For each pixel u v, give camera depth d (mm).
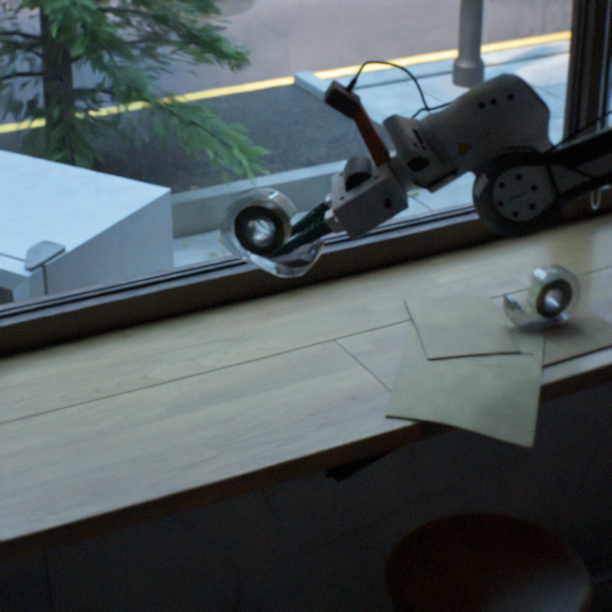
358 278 2267
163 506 1700
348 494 2211
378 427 1831
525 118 1537
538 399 1930
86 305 2085
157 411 1887
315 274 2251
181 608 2146
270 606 2231
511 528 2002
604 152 1451
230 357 2026
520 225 1469
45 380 1975
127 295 2113
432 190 1589
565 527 2494
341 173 1671
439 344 2023
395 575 1909
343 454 1802
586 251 2340
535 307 2054
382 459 2215
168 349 2055
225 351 2044
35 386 1960
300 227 1675
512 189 1458
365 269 2293
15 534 1625
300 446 1794
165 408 1894
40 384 1965
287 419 1858
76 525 1652
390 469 2231
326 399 1905
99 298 2106
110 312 2104
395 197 1561
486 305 2146
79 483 1725
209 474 1738
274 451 1784
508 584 1881
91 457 1782
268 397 1914
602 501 2514
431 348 2015
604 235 2401
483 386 1912
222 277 2171
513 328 2075
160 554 2084
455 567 1922
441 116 1573
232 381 1959
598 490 2496
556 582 1879
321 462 1790
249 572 2180
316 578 2253
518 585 1878
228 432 1831
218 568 2147
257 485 1756
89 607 2062
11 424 1863
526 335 2044
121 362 2020
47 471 1753
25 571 1983
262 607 2224
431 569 1919
